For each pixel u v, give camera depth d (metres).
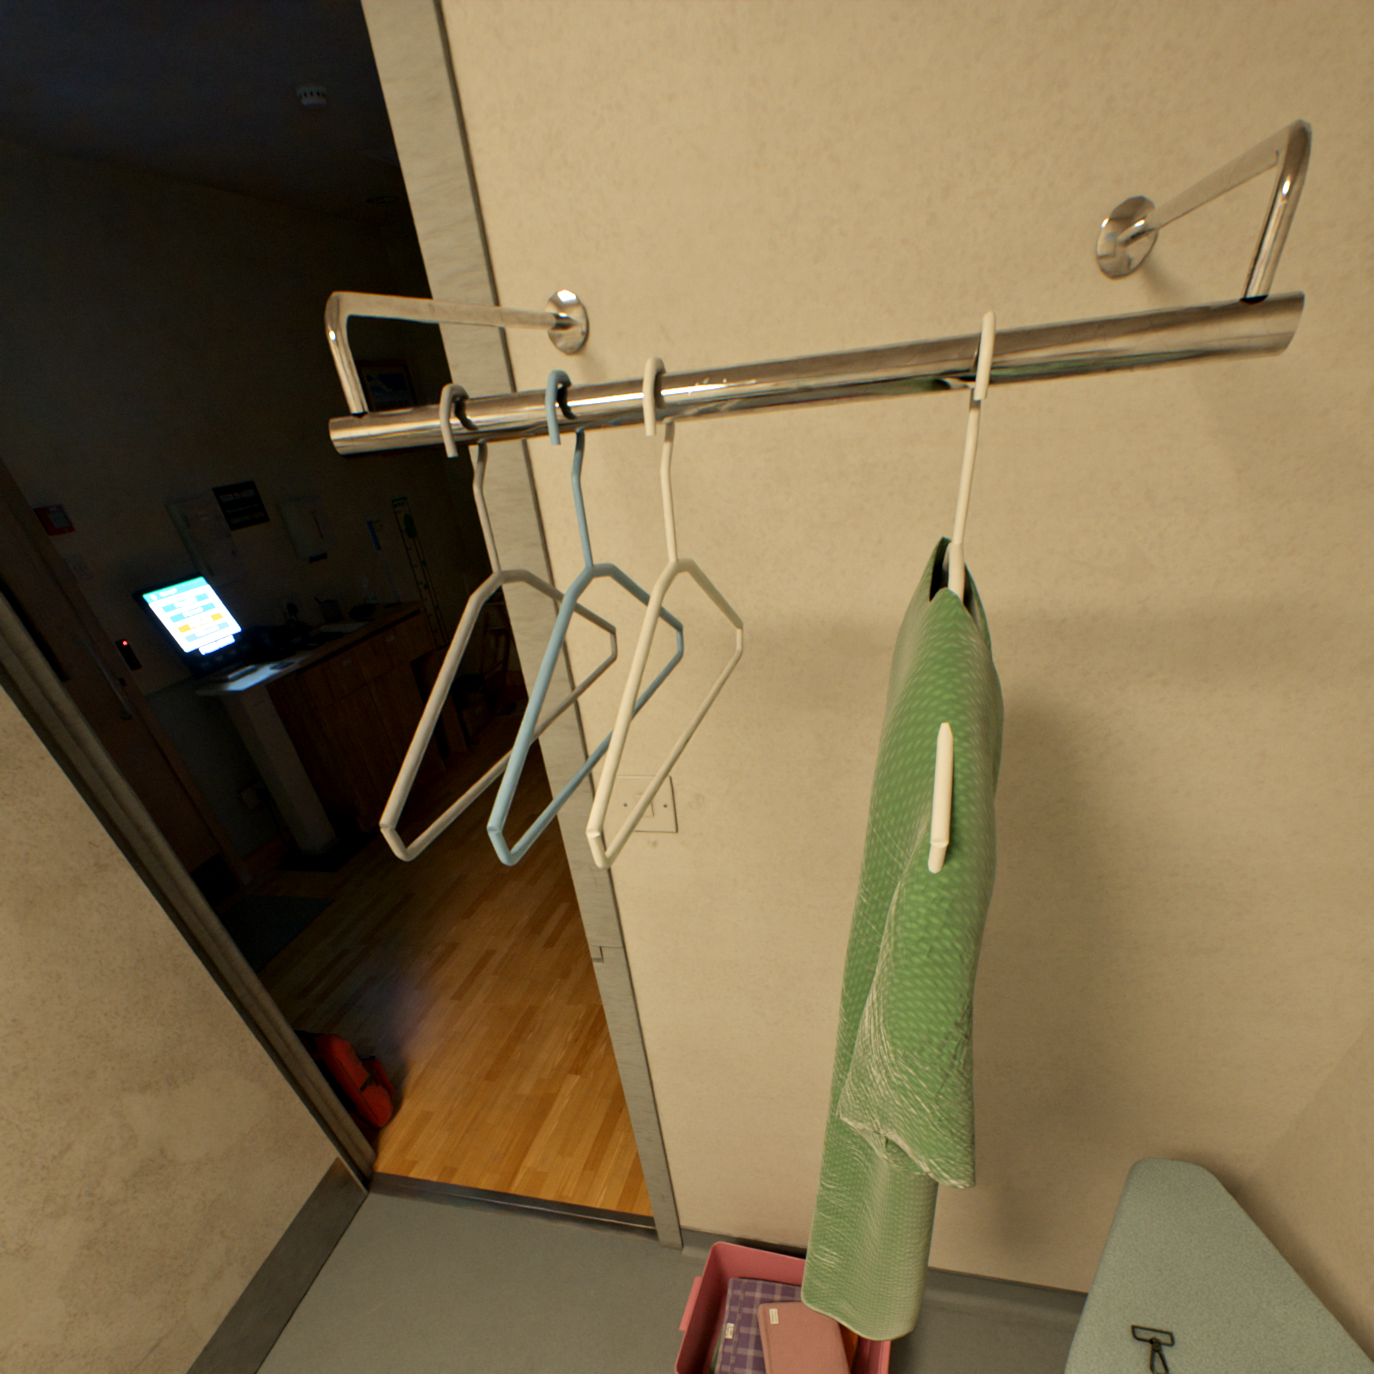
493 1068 2.532
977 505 0.713
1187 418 0.637
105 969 1.349
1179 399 0.630
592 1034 2.617
